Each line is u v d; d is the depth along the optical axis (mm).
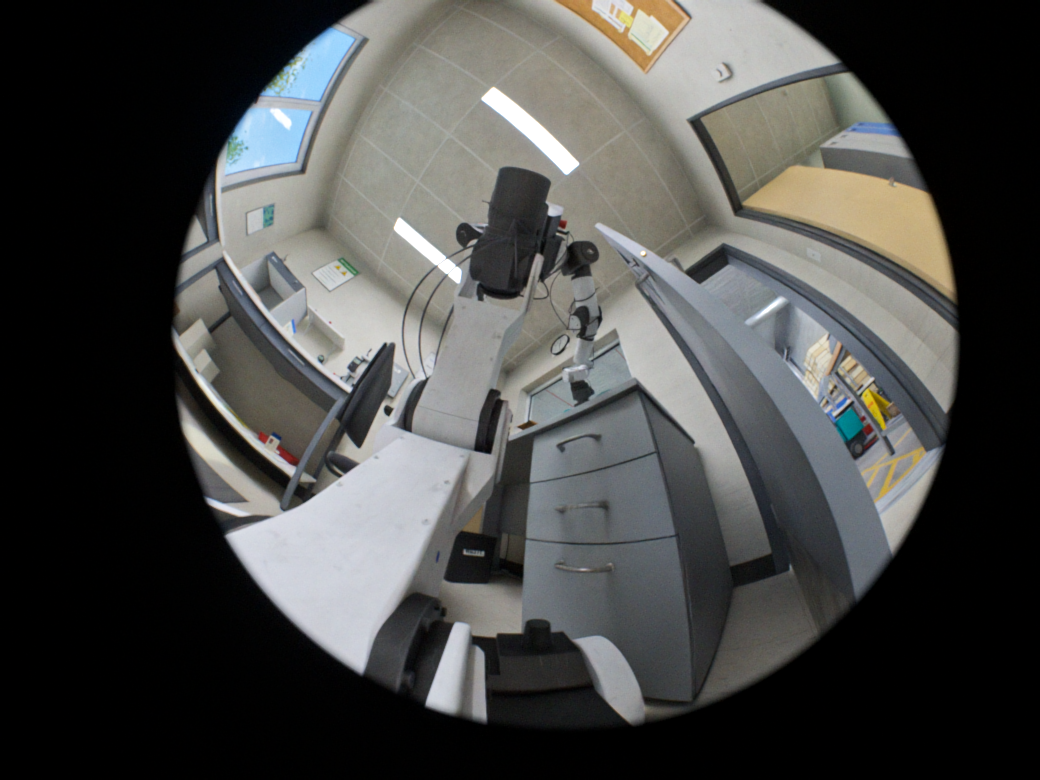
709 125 1039
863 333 336
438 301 2364
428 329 2410
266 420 455
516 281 403
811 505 82
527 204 320
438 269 2087
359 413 488
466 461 209
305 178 677
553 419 609
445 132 1144
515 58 712
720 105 491
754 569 263
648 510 280
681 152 1196
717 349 331
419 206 1596
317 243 1306
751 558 306
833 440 77
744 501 492
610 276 2199
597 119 1171
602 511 334
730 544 408
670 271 426
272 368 635
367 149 1021
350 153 965
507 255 365
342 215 1424
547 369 2359
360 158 1059
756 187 1344
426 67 587
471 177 1487
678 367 1177
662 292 630
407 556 60
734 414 613
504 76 840
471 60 657
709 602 138
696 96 554
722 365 369
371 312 1792
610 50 548
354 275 1722
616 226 1842
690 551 215
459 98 932
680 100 676
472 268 380
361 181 1242
